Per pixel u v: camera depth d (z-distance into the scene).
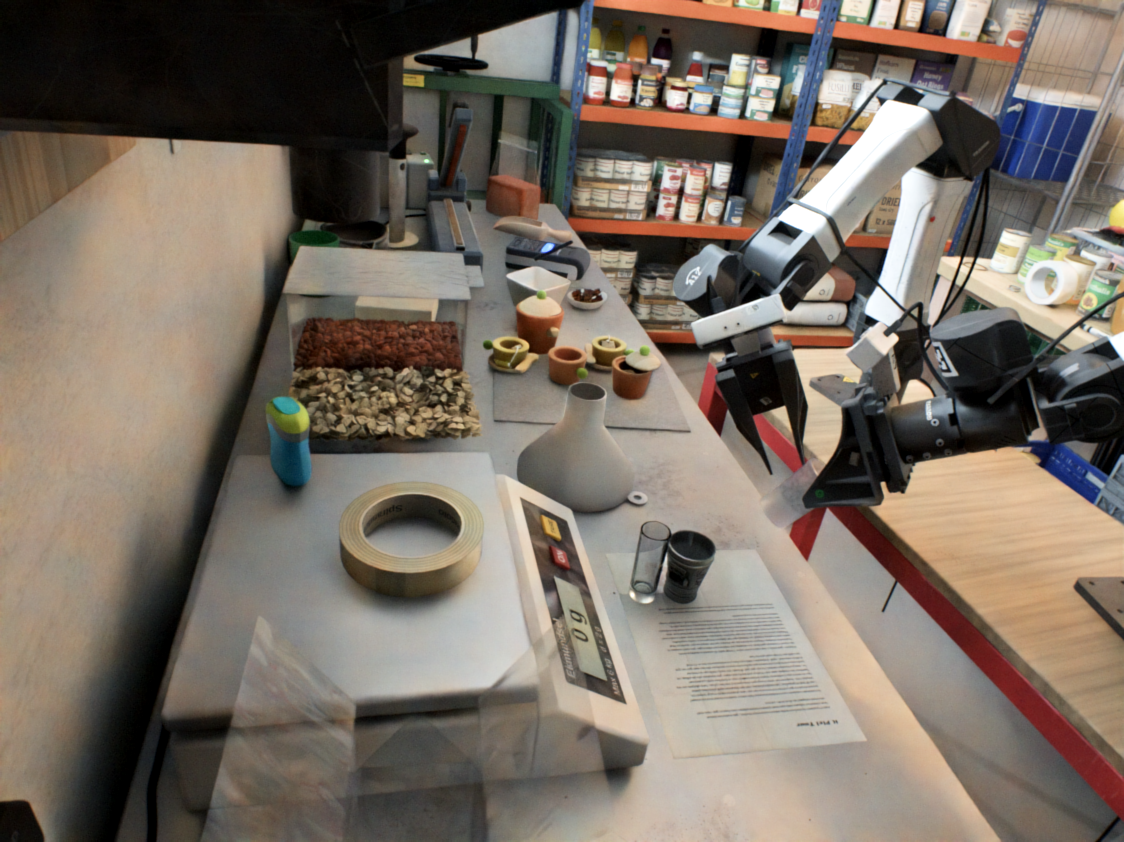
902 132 0.788
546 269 1.467
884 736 0.605
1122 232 1.967
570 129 2.568
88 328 0.500
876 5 2.753
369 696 0.458
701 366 3.319
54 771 0.438
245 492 0.617
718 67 2.972
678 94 2.763
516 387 1.052
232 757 0.458
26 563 0.410
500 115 3.043
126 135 0.286
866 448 0.676
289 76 0.283
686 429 1.002
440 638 0.505
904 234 0.901
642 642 0.667
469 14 0.278
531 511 0.704
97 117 0.277
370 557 0.531
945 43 2.833
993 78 3.433
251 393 0.967
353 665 0.477
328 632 0.498
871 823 0.536
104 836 0.513
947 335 0.627
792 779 0.562
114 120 0.278
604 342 1.135
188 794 0.469
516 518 0.673
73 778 0.465
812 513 1.398
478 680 0.478
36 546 0.422
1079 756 0.616
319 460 0.668
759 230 0.851
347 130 0.297
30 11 0.255
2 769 0.378
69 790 0.458
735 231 3.074
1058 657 0.668
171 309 0.698
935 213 0.868
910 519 0.836
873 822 0.537
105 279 0.531
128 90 0.274
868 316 0.980
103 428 0.527
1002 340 0.610
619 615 0.694
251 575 0.536
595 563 0.753
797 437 0.769
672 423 1.012
